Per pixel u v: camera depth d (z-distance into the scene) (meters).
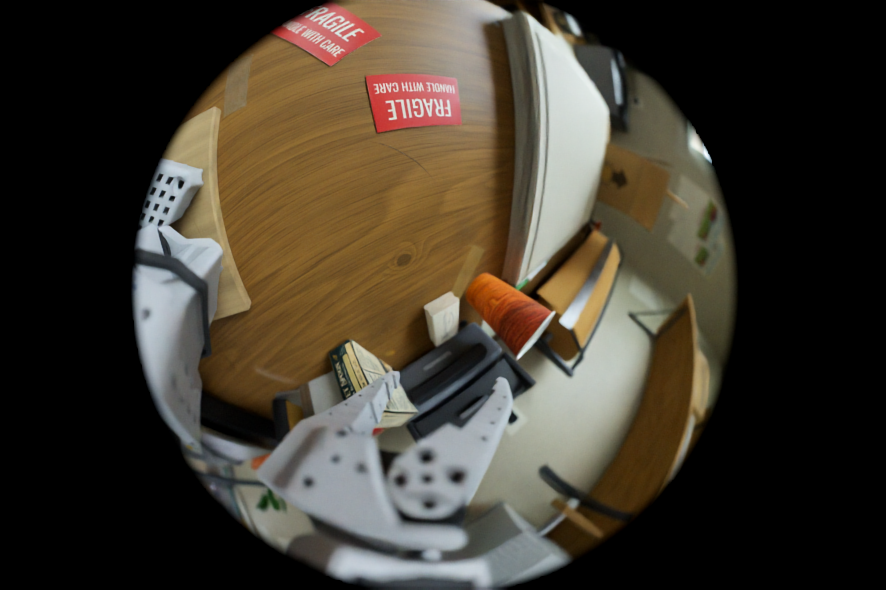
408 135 0.095
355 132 0.076
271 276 0.093
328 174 0.084
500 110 0.109
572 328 0.327
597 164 0.251
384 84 0.060
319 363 0.165
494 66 0.071
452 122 0.101
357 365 0.149
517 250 0.239
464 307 0.279
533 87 0.078
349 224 0.112
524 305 0.194
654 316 0.431
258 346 0.106
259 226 0.071
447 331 0.240
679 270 0.345
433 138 0.105
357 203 0.107
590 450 0.238
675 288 0.395
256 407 0.128
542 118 0.103
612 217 0.706
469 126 0.110
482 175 0.151
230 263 0.061
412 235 0.150
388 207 0.122
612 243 0.491
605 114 0.154
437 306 0.207
